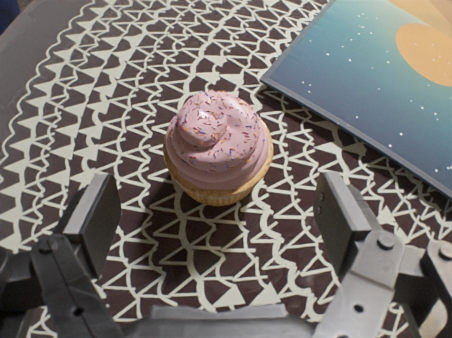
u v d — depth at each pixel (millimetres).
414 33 260
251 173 168
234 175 162
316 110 222
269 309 71
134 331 64
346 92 229
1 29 1174
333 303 63
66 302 63
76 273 76
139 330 64
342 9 268
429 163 206
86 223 95
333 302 64
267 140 176
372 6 273
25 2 1395
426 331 79
